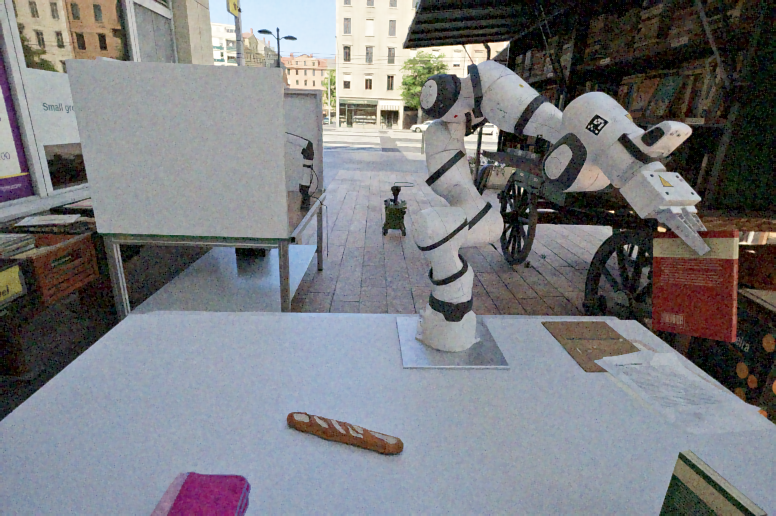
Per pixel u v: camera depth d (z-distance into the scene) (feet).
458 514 2.204
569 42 10.830
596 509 2.264
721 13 4.933
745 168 5.306
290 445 2.621
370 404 3.026
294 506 2.213
